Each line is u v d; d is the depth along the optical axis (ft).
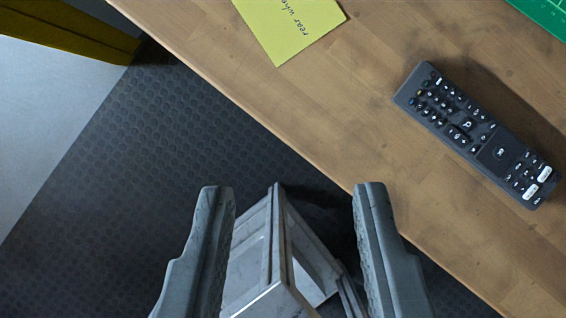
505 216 1.268
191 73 4.052
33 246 4.248
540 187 1.190
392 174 1.238
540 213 1.271
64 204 4.196
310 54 1.181
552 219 1.275
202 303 0.335
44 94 4.034
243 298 1.887
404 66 1.194
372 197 0.431
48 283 4.310
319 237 4.329
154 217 4.244
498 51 1.196
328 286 3.884
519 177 1.184
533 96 1.218
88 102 4.059
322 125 1.211
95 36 3.121
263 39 1.168
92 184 4.176
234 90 1.188
